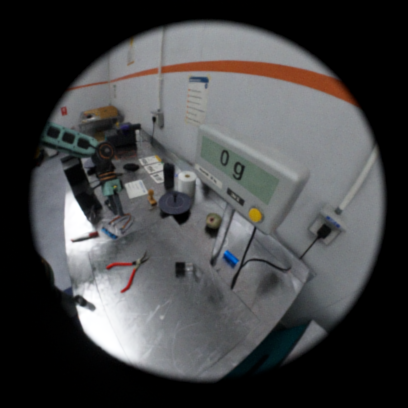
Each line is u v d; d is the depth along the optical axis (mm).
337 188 392
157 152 1188
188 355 266
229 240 641
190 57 662
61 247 1224
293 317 702
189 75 726
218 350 282
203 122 789
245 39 407
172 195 684
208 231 664
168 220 583
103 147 432
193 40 588
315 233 449
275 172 188
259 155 202
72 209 626
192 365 247
